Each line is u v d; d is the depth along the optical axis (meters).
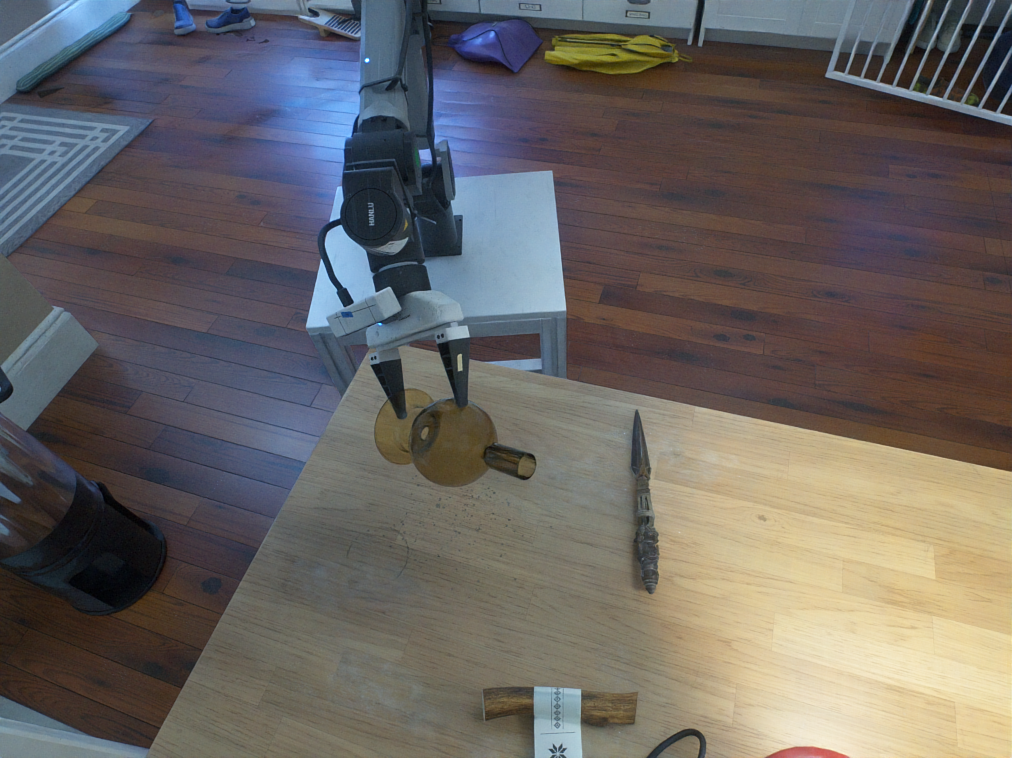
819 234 2.056
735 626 0.649
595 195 2.250
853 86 2.549
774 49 2.759
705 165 2.308
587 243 2.107
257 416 1.784
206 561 1.537
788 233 2.068
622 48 2.726
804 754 0.563
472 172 2.381
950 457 1.559
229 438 1.746
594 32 2.957
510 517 0.738
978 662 0.611
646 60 2.683
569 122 2.531
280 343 1.940
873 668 0.616
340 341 1.032
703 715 0.603
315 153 2.530
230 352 1.933
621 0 2.748
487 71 2.813
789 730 0.590
